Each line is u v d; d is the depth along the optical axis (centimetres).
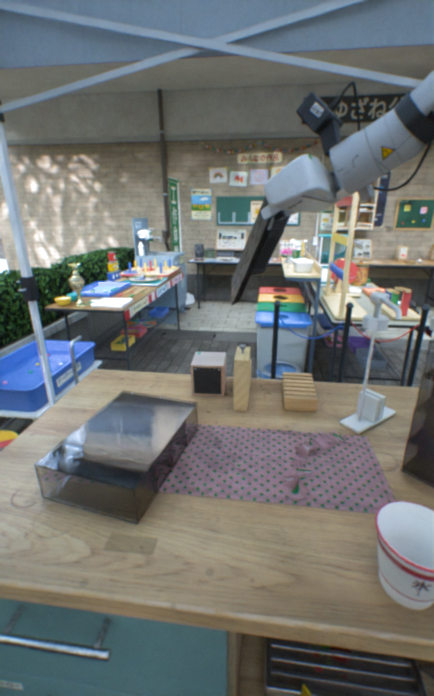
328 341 300.5
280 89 451.0
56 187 531.8
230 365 322.0
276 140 471.8
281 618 39.4
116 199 526.7
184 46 108.2
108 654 43.0
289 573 44.3
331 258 257.6
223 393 86.6
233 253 510.7
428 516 43.3
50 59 114.2
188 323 444.7
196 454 66.0
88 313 347.9
